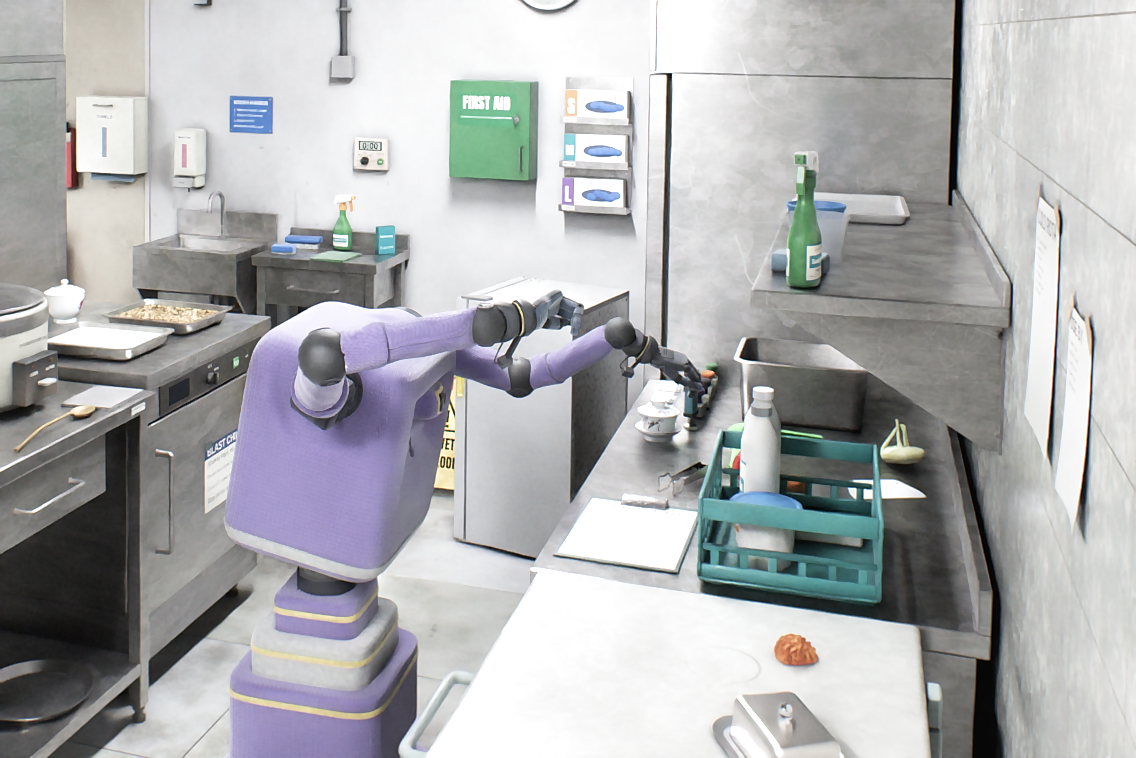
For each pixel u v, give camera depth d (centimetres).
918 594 214.9
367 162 528.6
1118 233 118.4
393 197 530.9
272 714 259.0
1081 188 139.1
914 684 183.1
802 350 326.6
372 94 531.6
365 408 247.1
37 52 407.5
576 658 189.6
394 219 531.2
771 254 226.7
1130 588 108.9
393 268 524.1
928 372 211.5
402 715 270.2
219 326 388.6
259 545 254.0
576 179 497.5
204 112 556.7
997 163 226.8
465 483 447.6
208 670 357.9
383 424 246.1
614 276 503.1
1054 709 146.9
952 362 210.2
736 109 337.0
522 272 514.9
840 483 247.3
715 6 337.4
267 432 251.8
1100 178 128.1
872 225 283.7
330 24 536.0
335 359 211.1
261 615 391.7
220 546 374.6
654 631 198.4
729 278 339.8
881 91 325.4
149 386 334.5
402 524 258.2
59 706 307.4
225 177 555.1
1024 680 172.6
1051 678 149.7
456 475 448.2
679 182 342.7
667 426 292.3
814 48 330.1
